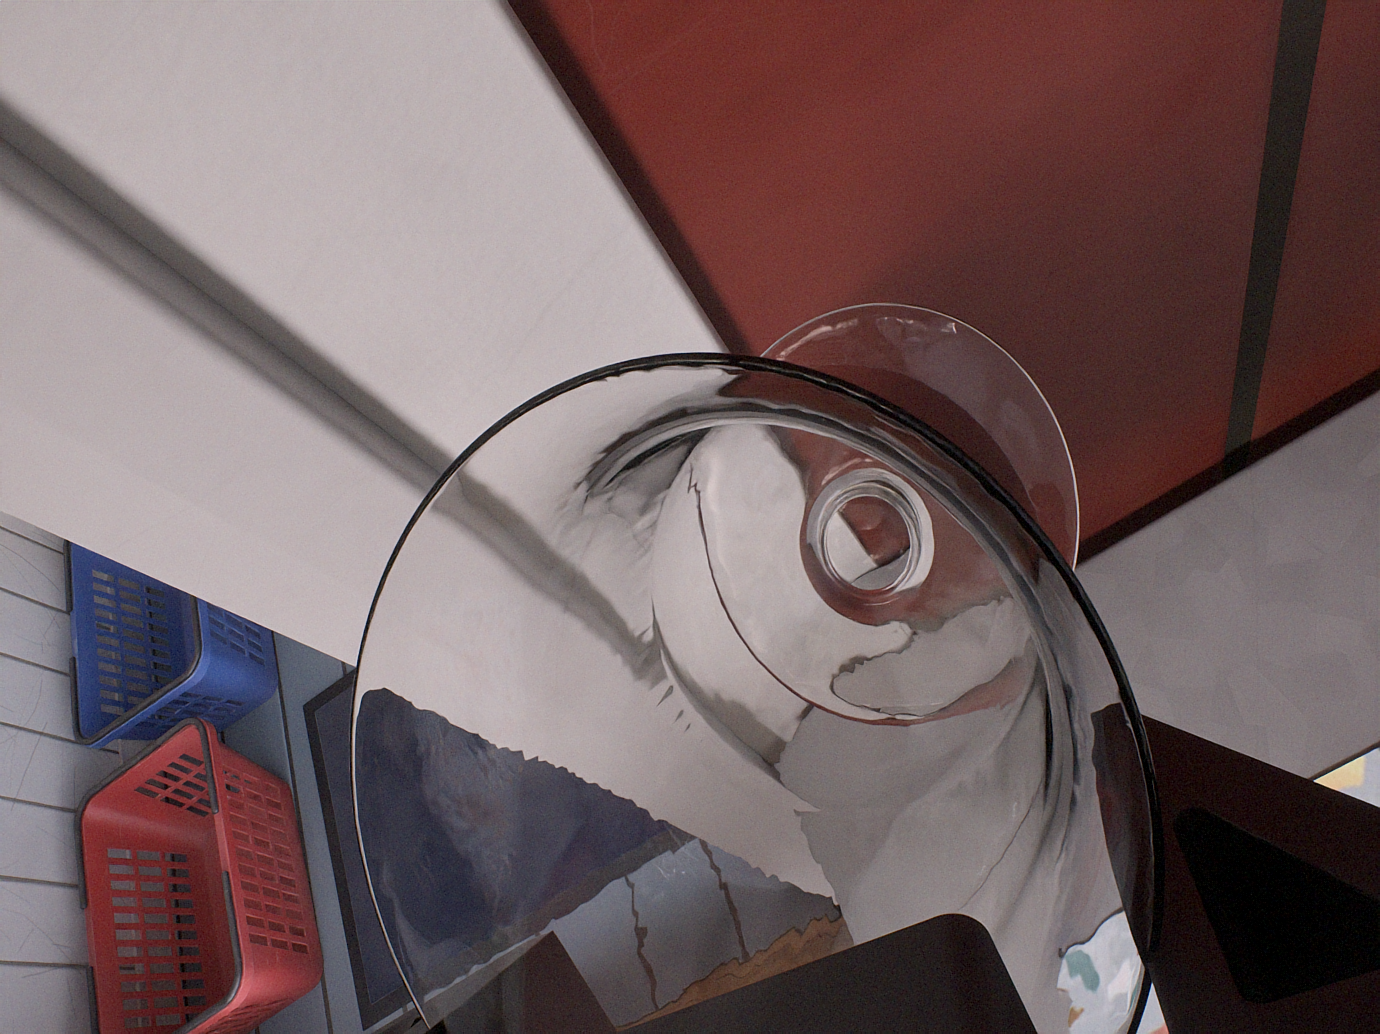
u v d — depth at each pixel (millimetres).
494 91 149
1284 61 220
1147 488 366
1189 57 206
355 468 186
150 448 165
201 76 132
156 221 145
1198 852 85
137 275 143
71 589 1843
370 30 136
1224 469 383
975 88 192
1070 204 228
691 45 163
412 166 153
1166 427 333
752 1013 55
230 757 1659
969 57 186
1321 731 319
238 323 162
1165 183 235
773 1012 54
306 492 186
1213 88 216
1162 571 352
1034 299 251
